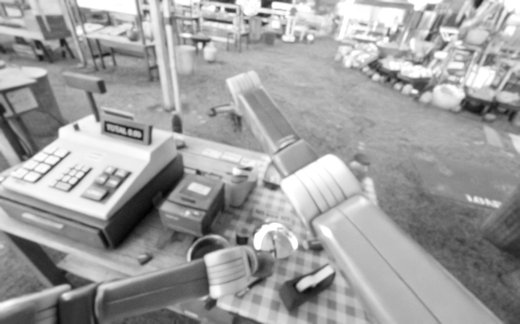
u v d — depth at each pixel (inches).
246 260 17.53
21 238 36.85
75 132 31.79
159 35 105.32
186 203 27.79
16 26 177.81
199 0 511.05
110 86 148.27
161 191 33.76
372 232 9.12
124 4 140.09
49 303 14.09
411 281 7.48
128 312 14.43
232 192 32.52
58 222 25.48
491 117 161.97
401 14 528.60
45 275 42.29
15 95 34.73
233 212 33.67
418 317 6.79
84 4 146.76
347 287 26.24
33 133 94.75
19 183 27.13
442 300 6.85
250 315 23.41
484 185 98.97
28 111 37.12
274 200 36.57
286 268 27.37
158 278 14.92
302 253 29.25
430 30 351.61
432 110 175.93
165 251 27.57
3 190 27.31
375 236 8.96
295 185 12.11
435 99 185.13
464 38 208.90
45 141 92.50
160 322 46.50
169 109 127.04
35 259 39.81
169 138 33.36
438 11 344.23
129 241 28.16
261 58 270.27
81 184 27.34
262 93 18.65
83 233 25.35
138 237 28.74
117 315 14.41
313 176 12.07
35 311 12.66
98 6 145.07
